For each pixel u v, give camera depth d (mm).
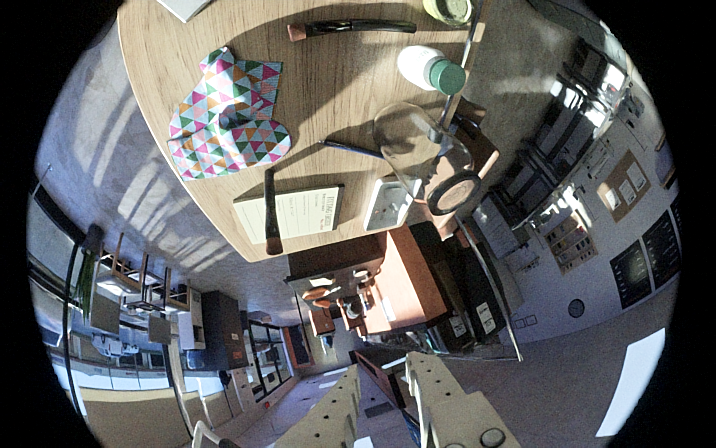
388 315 1074
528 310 2289
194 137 161
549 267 1875
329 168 300
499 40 558
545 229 1896
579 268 1327
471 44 130
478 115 712
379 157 300
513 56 652
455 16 89
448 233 3604
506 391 1374
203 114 145
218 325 2285
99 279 575
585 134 842
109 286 677
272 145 226
